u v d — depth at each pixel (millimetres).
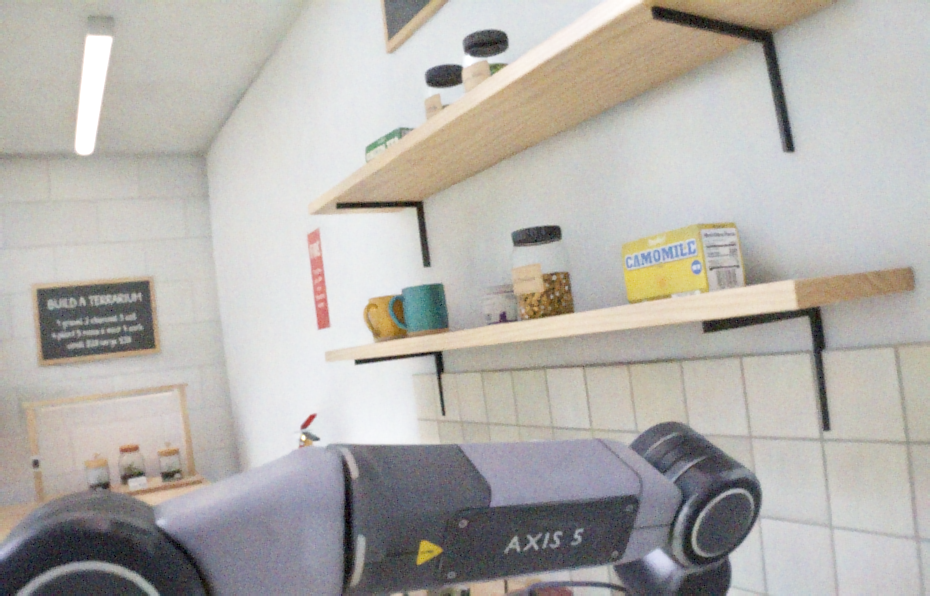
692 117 924
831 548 784
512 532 295
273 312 2625
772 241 838
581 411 1156
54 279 3045
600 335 1118
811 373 794
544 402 1240
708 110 900
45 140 2897
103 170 3200
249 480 270
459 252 1460
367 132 1794
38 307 2988
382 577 276
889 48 688
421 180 1373
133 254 3235
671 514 334
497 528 291
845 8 724
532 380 1265
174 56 2325
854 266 748
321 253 2136
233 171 2991
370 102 1766
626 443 1072
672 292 809
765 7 729
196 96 2717
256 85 2616
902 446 704
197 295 3370
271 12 2135
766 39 798
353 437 2044
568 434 1190
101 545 216
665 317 705
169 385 3027
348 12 1844
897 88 686
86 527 216
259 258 2732
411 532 275
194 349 3336
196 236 3396
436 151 1176
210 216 3441
